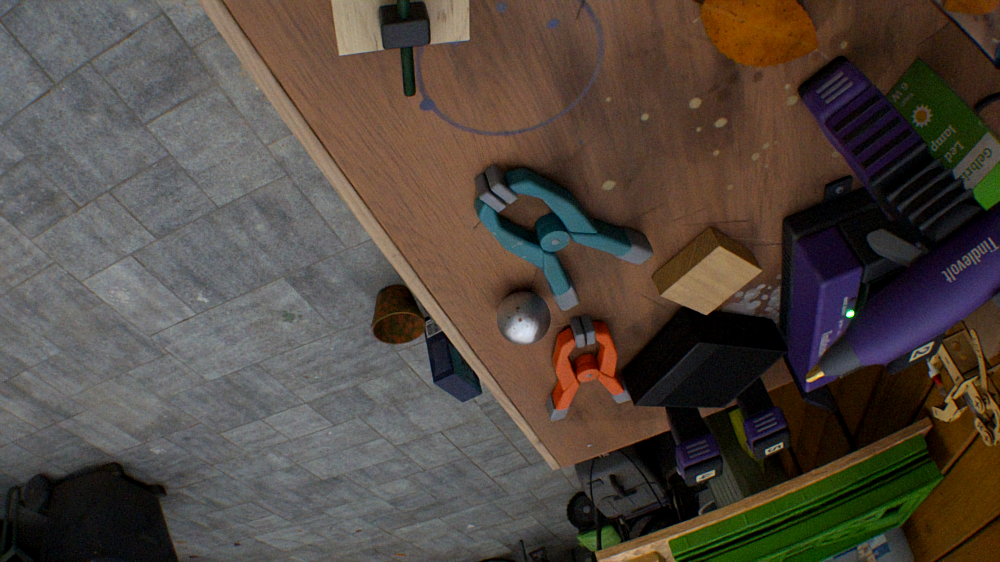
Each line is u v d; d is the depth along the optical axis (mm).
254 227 1611
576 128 424
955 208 328
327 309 1913
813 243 513
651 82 405
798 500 1006
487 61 372
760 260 582
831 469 1000
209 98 1299
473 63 371
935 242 337
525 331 517
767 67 410
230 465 2537
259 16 317
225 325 1872
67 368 1863
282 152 1457
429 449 2732
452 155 422
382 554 3718
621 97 411
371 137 397
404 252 481
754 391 734
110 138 1301
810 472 1011
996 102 474
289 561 3573
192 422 2238
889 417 1205
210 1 304
